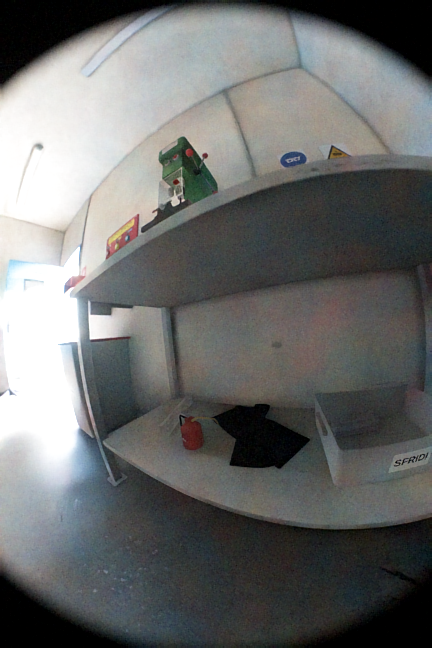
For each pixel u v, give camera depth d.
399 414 0.375
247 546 0.246
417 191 0.110
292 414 0.597
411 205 0.142
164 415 0.706
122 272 0.377
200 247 0.320
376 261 0.408
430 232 0.189
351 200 0.175
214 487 0.305
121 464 0.587
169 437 0.529
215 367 0.858
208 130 0.821
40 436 0.660
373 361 0.530
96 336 1.475
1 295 1.360
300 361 0.670
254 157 0.698
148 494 0.438
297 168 0.152
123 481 0.486
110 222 1.360
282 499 0.246
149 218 1.073
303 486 0.266
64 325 2.192
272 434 0.482
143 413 1.149
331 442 0.293
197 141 0.867
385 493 0.165
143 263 0.352
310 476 0.289
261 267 0.467
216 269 0.454
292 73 0.437
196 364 0.912
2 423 0.638
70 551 0.140
